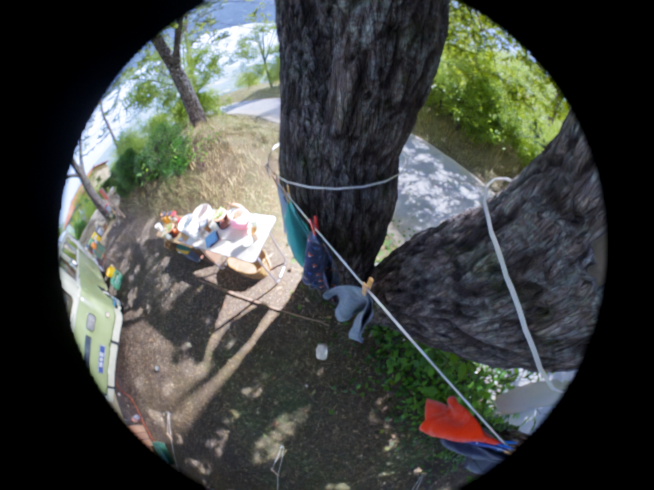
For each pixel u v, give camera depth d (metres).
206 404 0.990
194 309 1.617
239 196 2.314
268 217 1.445
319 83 0.443
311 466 0.697
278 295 1.756
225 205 2.301
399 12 0.108
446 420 0.257
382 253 1.879
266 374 1.292
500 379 0.696
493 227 0.240
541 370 0.068
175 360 1.214
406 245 0.740
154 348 1.224
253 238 1.270
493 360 0.222
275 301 1.718
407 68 0.249
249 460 0.644
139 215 2.801
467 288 0.295
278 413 1.065
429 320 0.439
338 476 0.608
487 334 0.235
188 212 2.467
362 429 0.970
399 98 0.324
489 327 0.231
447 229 0.433
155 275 1.847
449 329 0.360
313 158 0.562
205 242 1.312
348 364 1.361
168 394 0.914
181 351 1.296
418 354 1.138
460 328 0.315
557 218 0.092
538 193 0.124
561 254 0.087
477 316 0.263
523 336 0.150
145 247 2.173
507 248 0.188
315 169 0.581
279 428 0.966
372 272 1.159
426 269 0.448
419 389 0.884
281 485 0.465
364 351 1.425
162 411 0.714
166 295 1.672
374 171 0.572
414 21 0.124
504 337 0.190
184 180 2.481
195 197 2.441
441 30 0.135
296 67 0.410
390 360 1.175
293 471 0.634
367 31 0.174
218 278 1.860
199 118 3.418
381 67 0.260
